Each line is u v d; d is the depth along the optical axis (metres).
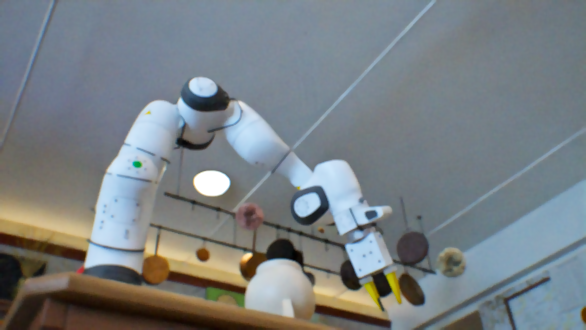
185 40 3.615
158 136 1.310
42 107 3.995
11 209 4.786
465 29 3.697
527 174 5.043
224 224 5.349
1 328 0.857
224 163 4.630
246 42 3.660
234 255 5.709
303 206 1.319
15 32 3.479
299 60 3.811
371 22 3.601
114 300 0.786
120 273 1.066
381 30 3.657
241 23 3.540
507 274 5.568
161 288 5.320
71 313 0.765
